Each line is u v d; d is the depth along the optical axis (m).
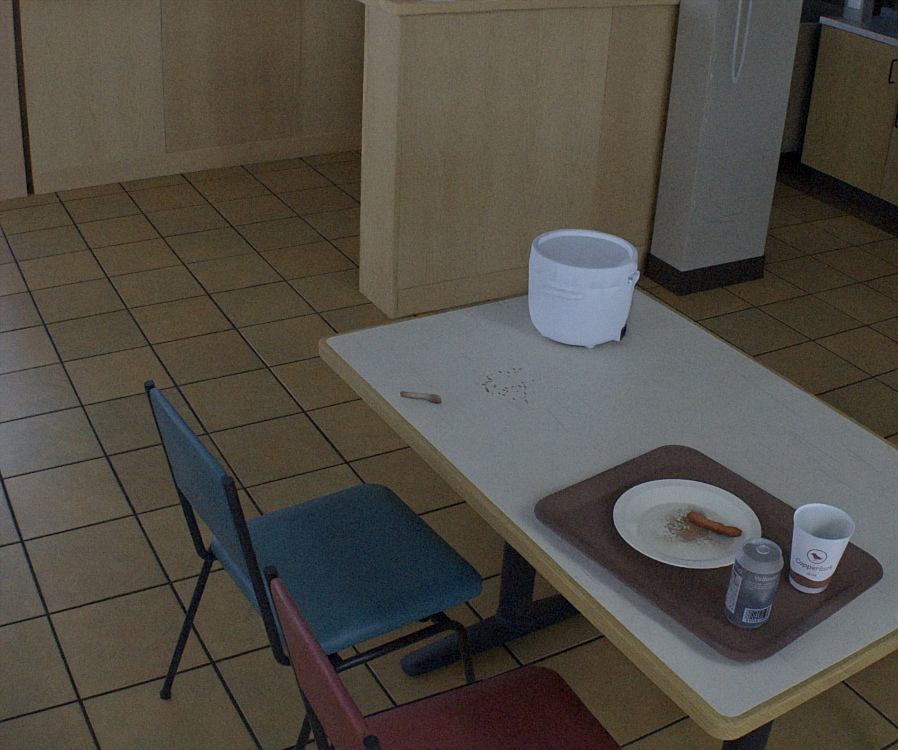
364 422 3.368
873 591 1.586
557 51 3.887
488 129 3.881
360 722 1.227
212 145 5.336
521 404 2.032
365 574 2.042
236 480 3.052
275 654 1.845
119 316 3.905
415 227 3.901
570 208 4.220
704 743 2.266
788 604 1.551
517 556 2.420
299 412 3.401
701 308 4.239
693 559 1.633
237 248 4.511
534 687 1.797
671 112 4.163
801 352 3.951
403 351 2.190
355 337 2.232
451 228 3.981
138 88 5.020
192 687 2.330
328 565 2.059
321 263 4.418
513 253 4.172
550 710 1.751
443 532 2.901
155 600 2.577
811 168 5.982
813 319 4.210
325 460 3.171
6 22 4.565
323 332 3.884
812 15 5.528
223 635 2.489
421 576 2.044
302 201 5.034
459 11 3.577
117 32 4.853
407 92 3.656
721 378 2.162
